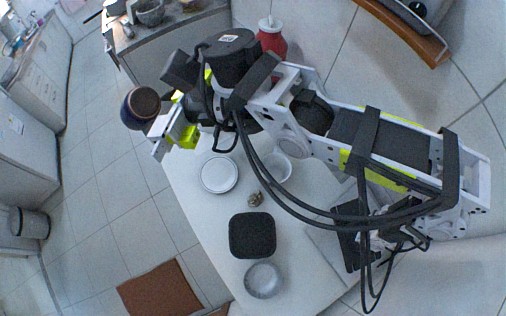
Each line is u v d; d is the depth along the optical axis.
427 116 0.294
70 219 1.214
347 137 0.194
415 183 0.134
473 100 0.178
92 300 1.009
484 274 0.143
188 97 0.273
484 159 0.113
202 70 0.195
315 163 0.609
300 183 0.588
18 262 0.966
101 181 1.332
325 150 0.210
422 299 0.249
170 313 1.042
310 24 0.444
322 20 0.401
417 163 0.151
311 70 0.203
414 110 0.320
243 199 0.571
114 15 0.768
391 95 0.358
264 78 0.188
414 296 0.277
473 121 0.193
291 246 0.529
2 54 0.616
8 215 0.801
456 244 0.288
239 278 0.499
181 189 0.576
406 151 0.161
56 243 1.128
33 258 1.031
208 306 1.081
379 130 0.183
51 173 1.151
